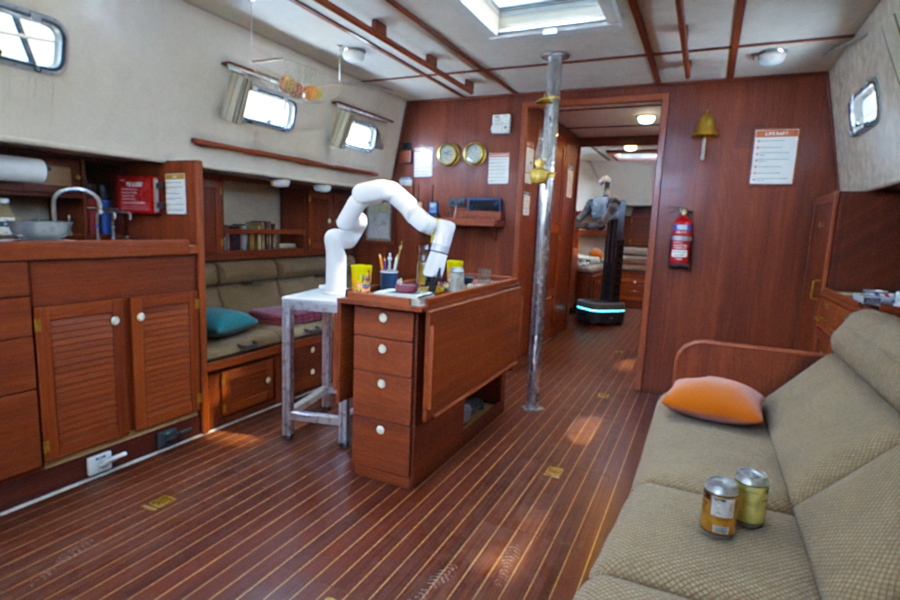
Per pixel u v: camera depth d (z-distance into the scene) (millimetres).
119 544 1702
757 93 3098
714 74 3082
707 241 3298
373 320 2092
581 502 2084
